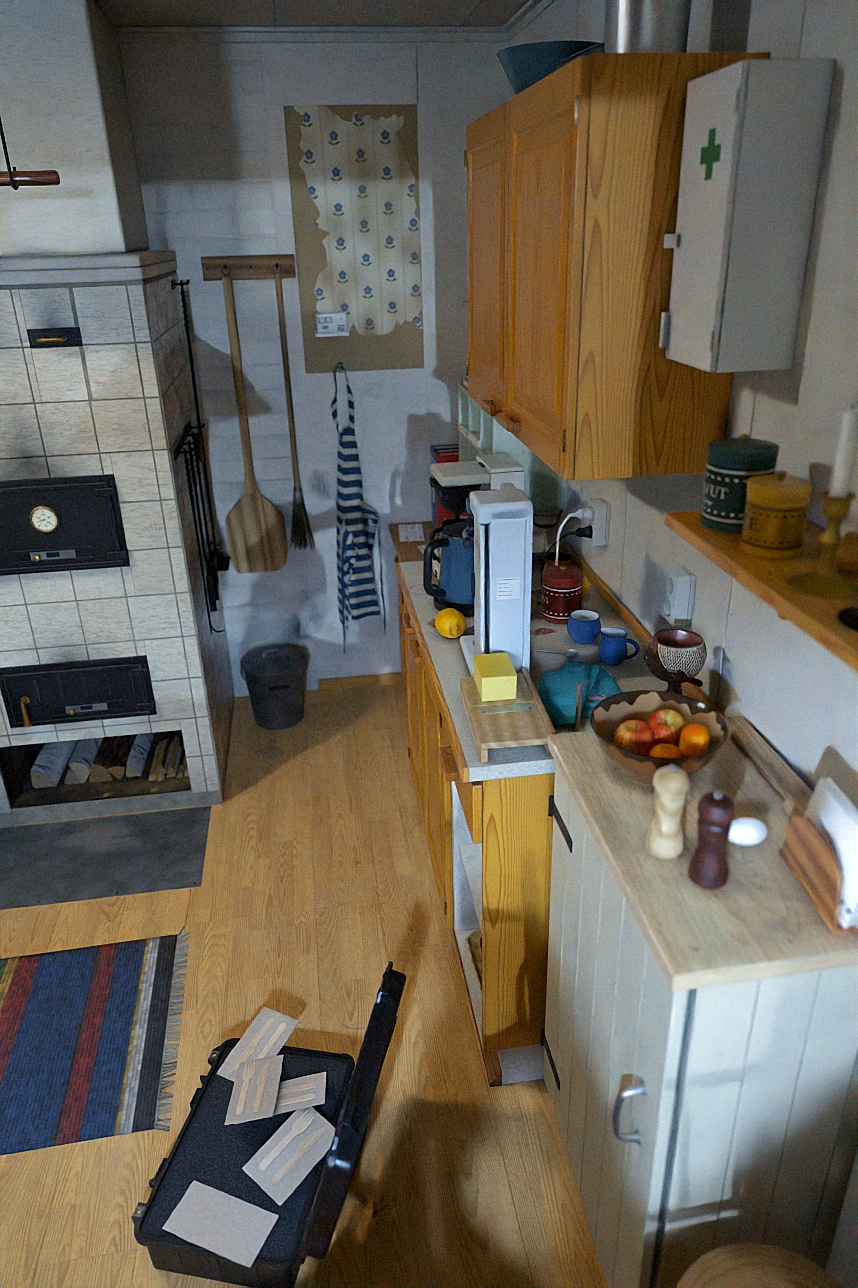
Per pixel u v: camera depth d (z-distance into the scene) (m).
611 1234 1.545
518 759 1.715
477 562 1.897
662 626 2.086
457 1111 2.022
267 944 2.514
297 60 2.927
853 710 1.355
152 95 2.912
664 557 2.039
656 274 1.543
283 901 2.674
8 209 2.538
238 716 3.712
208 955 2.481
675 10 1.467
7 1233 1.799
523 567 1.871
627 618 2.268
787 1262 1.292
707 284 1.403
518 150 1.812
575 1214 1.804
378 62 2.963
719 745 1.421
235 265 3.135
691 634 1.791
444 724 1.904
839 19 1.247
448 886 2.314
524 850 1.796
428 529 3.539
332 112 3.009
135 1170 1.914
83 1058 2.174
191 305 3.190
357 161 3.081
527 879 1.829
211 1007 2.313
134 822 3.054
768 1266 1.288
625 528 2.277
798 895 1.234
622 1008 1.369
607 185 1.471
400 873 2.777
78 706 2.873
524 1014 1.992
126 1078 2.119
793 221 1.344
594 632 2.154
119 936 2.558
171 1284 1.703
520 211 1.824
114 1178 1.899
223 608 3.687
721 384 1.642
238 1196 1.734
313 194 3.103
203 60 2.891
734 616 1.719
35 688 2.827
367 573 3.574
